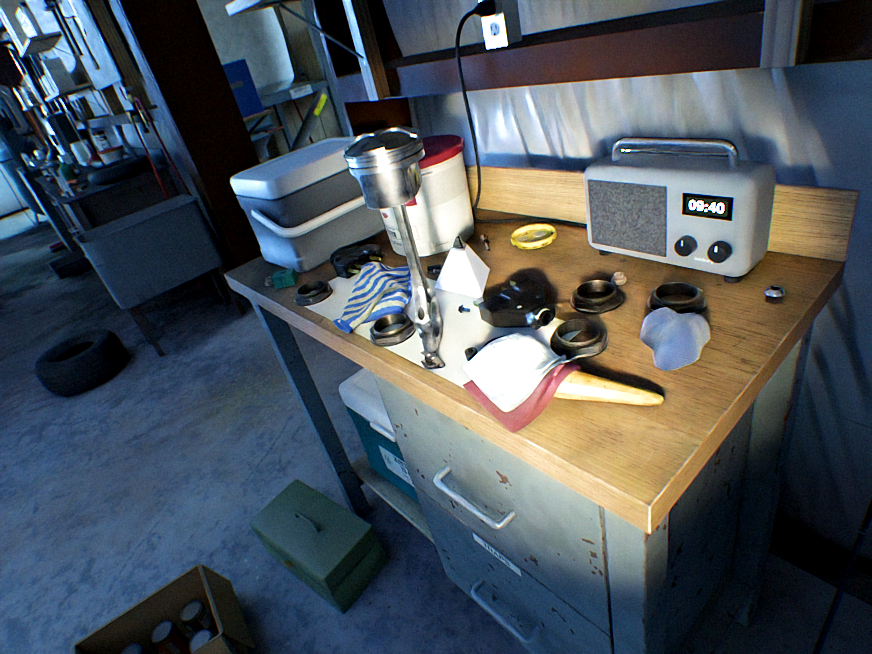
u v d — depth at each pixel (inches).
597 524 22.84
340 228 44.38
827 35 23.53
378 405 51.18
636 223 30.23
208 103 107.60
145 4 95.89
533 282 30.63
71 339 117.39
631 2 37.74
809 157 33.33
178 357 114.77
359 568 55.25
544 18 43.37
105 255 103.90
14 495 85.44
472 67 40.18
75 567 68.86
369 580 56.93
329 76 171.90
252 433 85.22
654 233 29.62
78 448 93.07
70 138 183.21
